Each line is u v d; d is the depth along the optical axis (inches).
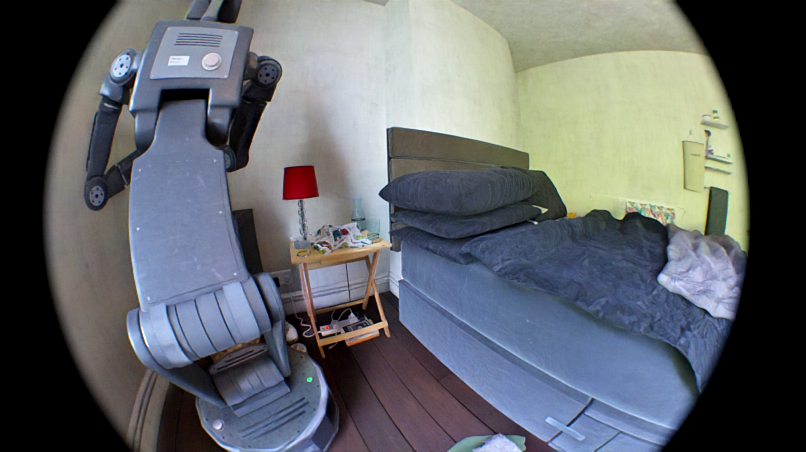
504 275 19.17
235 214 30.91
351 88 47.98
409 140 39.24
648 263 13.02
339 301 54.98
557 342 13.81
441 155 43.72
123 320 9.95
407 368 32.84
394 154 38.20
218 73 10.58
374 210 57.25
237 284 10.00
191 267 8.17
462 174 25.27
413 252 35.77
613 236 22.38
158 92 6.70
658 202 35.72
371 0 42.55
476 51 49.46
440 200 23.88
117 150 11.93
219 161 11.61
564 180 76.13
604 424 5.62
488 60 52.65
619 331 8.69
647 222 25.33
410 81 42.02
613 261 14.83
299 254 32.88
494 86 55.20
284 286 47.42
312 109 44.33
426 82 42.50
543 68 70.01
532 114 83.89
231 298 9.13
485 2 39.26
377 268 60.57
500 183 25.73
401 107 46.88
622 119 44.24
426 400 25.26
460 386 27.37
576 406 9.65
